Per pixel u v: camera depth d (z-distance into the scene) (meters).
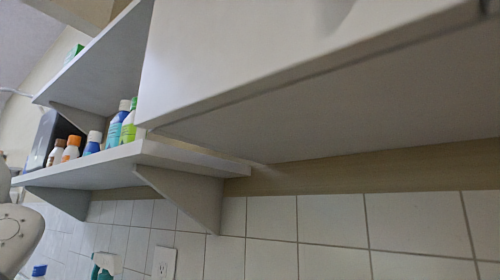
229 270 0.462
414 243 0.304
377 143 0.320
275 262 0.410
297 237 0.397
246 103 0.212
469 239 0.275
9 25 2.086
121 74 0.701
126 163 0.385
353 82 0.174
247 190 0.487
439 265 0.285
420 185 0.317
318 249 0.372
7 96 3.419
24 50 2.412
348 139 0.306
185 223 0.569
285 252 0.403
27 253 0.319
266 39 0.180
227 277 0.461
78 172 0.491
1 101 3.584
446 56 0.144
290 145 0.338
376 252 0.326
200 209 0.468
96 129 0.987
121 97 0.843
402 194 0.324
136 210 0.711
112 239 0.754
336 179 0.385
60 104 0.904
